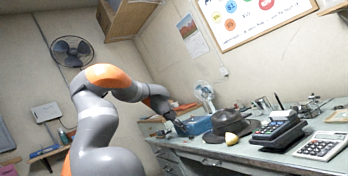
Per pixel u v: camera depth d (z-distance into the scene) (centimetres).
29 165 213.6
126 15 210.2
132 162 62.6
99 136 69.7
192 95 227.5
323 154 57.4
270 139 68.9
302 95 127.5
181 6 183.4
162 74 264.0
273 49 130.6
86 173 58.3
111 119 72.6
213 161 98.8
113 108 76.4
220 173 151.2
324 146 61.7
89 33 271.4
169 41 220.9
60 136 223.5
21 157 212.3
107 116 72.0
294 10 111.2
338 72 107.2
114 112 75.7
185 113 207.3
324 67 111.5
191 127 129.2
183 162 140.7
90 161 60.2
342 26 98.3
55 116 225.4
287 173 64.5
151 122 218.6
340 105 93.9
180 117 203.9
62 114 237.0
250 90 158.9
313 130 79.3
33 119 224.0
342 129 72.1
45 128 226.9
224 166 92.7
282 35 122.6
